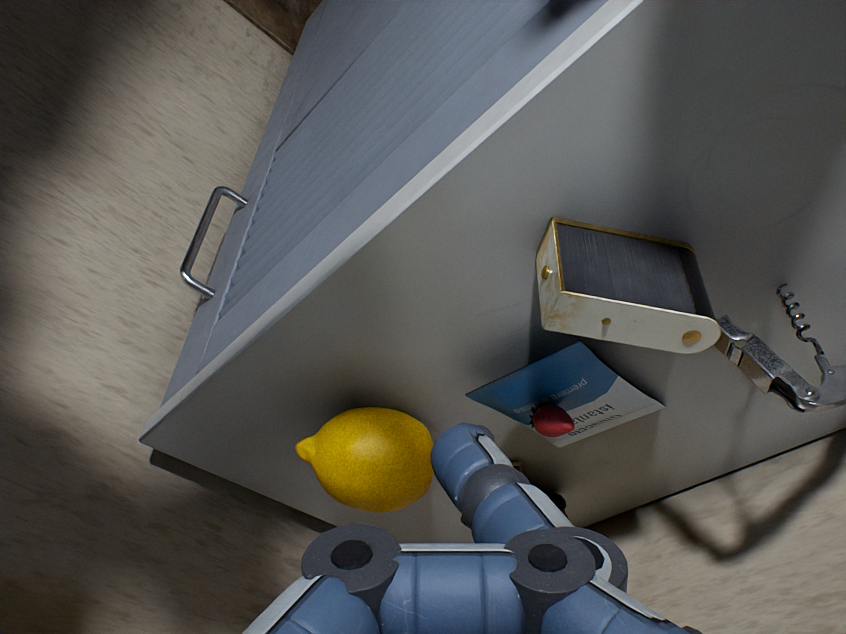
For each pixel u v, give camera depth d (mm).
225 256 691
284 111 845
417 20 578
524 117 331
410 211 377
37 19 770
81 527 542
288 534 669
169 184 786
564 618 109
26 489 528
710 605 522
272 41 1087
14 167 658
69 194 686
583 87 318
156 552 573
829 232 374
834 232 373
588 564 116
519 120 332
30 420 555
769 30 295
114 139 762
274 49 1080
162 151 804
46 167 683
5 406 547
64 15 802
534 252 394
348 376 489
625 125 332
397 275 413
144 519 579
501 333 447
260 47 1055
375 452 466
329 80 727
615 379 451
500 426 526
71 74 765
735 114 325
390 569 115
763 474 541
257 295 531
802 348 444
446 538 674
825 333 432
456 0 520
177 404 529
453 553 119
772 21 292
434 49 503
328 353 471
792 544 499
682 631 104
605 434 527
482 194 366
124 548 557
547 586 112
